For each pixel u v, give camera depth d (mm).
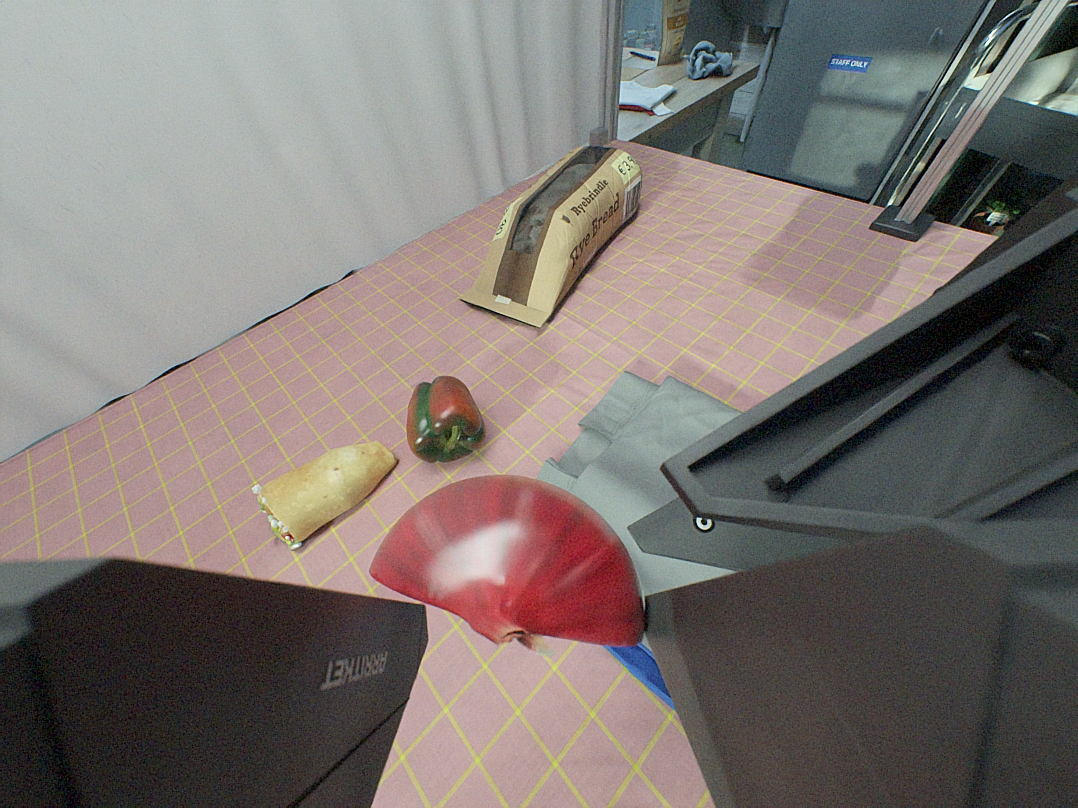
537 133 747
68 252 420
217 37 415
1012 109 886
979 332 73
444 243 665
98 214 422
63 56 357
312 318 579
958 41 1486
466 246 653
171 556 379
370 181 586
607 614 91
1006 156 920
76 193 404
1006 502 61
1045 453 69
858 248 548
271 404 484
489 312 547
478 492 103
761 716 52
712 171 718
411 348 519
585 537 98
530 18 624
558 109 743
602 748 266
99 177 409
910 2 1510
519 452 409
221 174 473
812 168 2030
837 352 444
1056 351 70
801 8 1721
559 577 90
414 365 500
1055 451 69
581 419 409
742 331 478
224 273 526
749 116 2570
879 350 68
